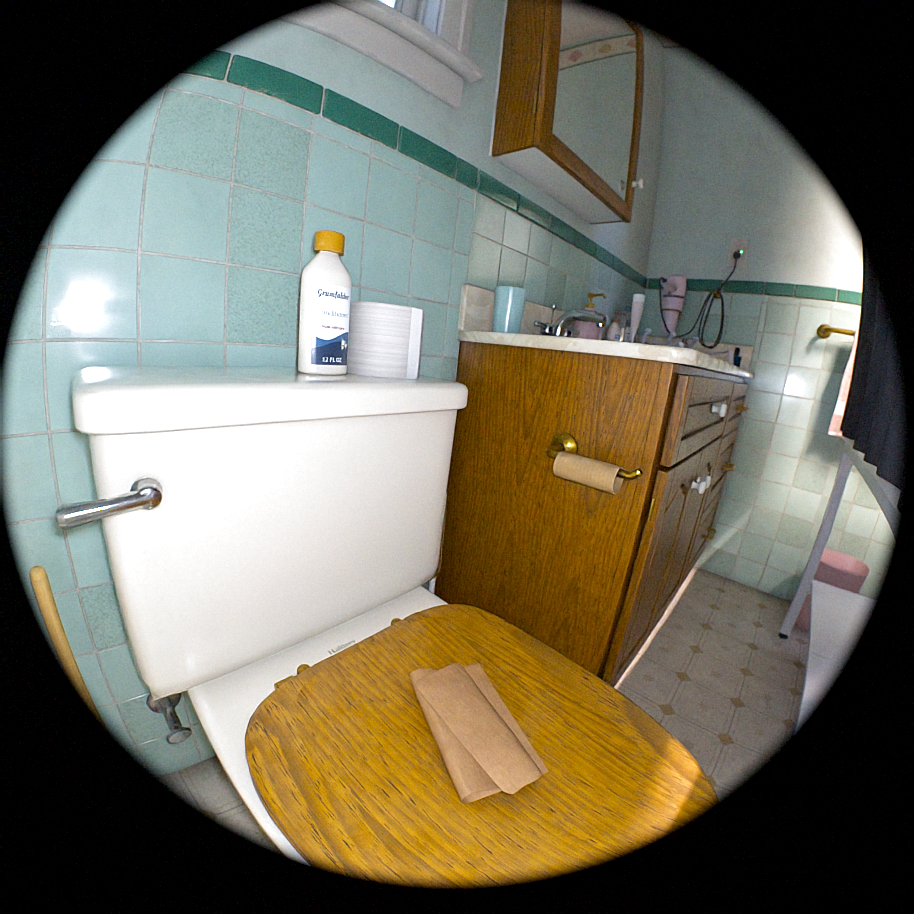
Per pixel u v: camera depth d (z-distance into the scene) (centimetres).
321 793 28.0
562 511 75.7
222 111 45.1
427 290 78.6
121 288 43.1
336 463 47.4
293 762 30.3
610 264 134.5
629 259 148.4
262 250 54.5
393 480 55.0
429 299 79.6
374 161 63.4
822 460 126.7
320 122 55.1
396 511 57.0
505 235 91.8
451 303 84.3
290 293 59.2
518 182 91.9
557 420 74.6
